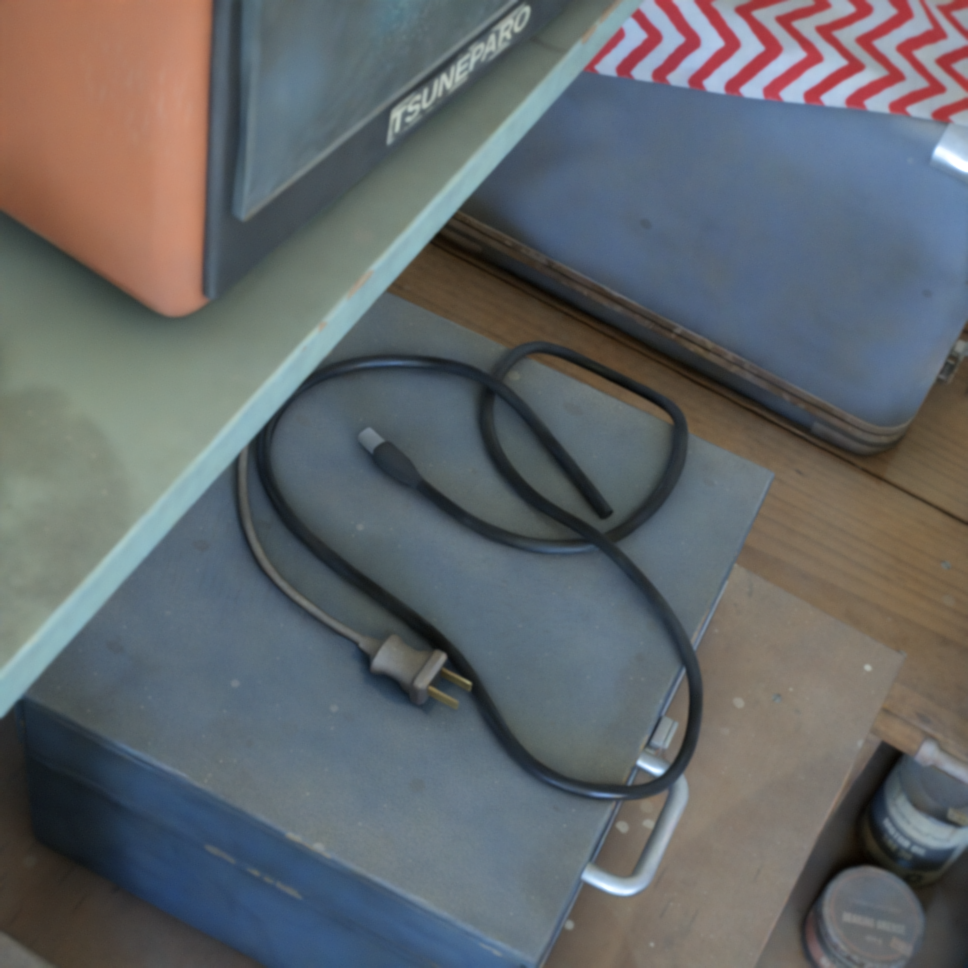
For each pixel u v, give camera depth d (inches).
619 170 50.42
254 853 32.93
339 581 35.23
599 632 35.43
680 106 47.81
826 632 44.67
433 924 31.60
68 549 18.47
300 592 34.94
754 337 52.03
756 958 38.98
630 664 35.07
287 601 34.76
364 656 34.26
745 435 53.60
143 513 18.89
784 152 47.06
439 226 23.13
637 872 33.10
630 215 51.34
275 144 18.61
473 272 56.08
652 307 53.35
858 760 54.52
